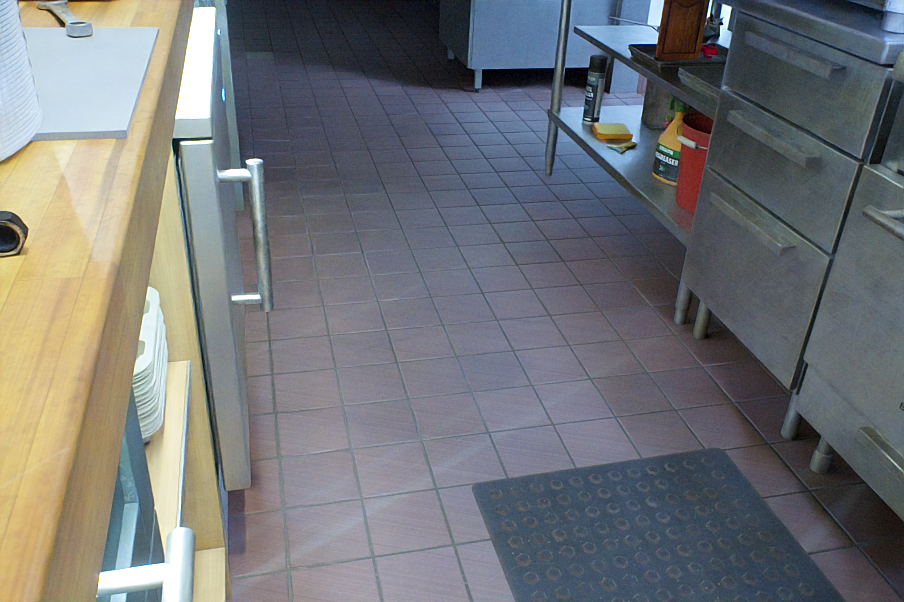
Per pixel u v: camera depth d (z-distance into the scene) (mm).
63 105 423
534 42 4200
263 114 3821
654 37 2937
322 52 4886
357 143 3535
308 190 3064
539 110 4074
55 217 317
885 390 1471
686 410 1991
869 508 1724
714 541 1616
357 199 3012
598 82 2967
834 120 1586
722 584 1523
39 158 369
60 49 520
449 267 2580
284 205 2936
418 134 3672
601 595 1489
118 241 303
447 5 4487
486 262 2621
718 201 1947
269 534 1587
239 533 1586
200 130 1055
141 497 488
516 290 2474
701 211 2090
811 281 1692
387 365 2099
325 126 3711
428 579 1510
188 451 1273
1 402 218
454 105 4078
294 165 3279
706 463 1812
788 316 1776
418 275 2526
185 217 1148
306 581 1494
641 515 1669
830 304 1596
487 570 1534
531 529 1622
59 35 551
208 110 1067
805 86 1661
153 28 581
